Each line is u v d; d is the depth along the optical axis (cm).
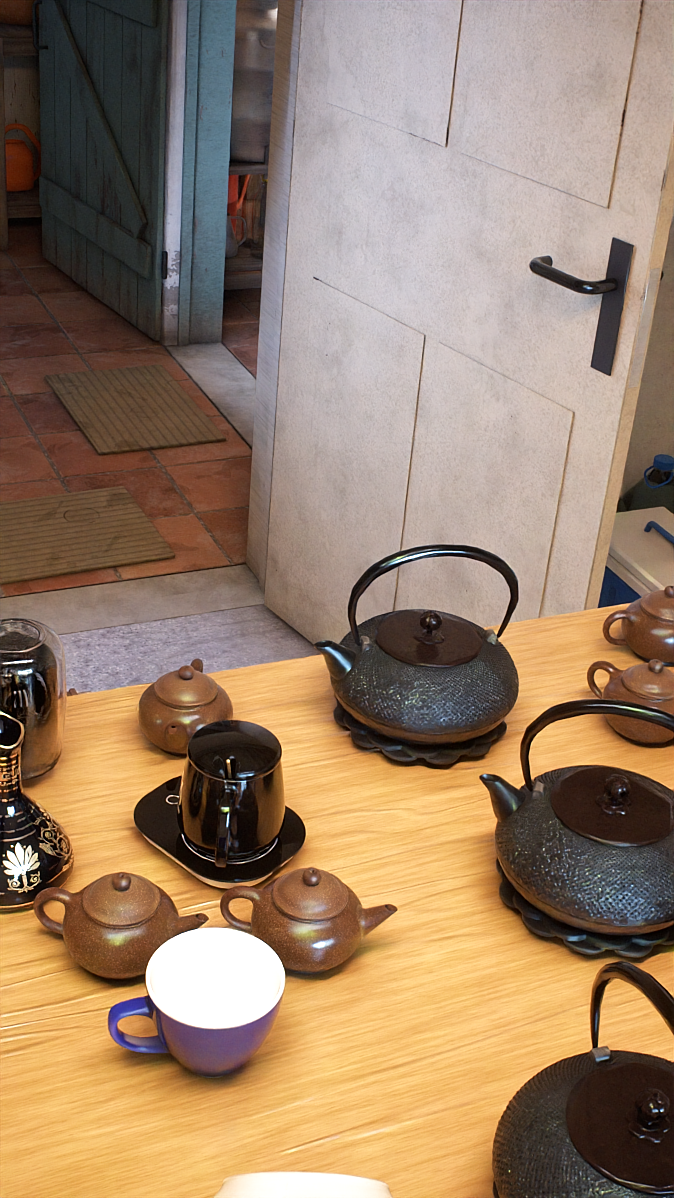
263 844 124.8
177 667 331.2
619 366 244.6
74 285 541.0
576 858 118.9
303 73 292.6
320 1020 113.6
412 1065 110.4
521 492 271.2
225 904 118.1
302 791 137.7
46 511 387.2
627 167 232.8
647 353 366.6
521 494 271.3
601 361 247.0
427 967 119.3
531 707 152.5
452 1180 101.8
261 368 345.4
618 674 149.6
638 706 118.3
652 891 117.8
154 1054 109.4
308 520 330.0
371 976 118.0
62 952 117.6
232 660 335.3
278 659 337.1
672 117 223.3
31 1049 108.9
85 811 132.8
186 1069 108.4
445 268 273.2
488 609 287.1
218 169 473.2
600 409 250.5
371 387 299.6
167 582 362.9
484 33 250.0
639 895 117.6
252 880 123.7
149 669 329.6
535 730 121.5
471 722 139.2
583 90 235.7
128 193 483.0
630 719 145.6
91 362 479.3
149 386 463.1
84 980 115.2
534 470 266.9
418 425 290.9
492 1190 99.9
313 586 335.0
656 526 335.1
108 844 129.2
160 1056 109.3
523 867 120.9
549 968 120.3
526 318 259.4
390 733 139.8
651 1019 116.2
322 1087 108.0
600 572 263.9
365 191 286.3
